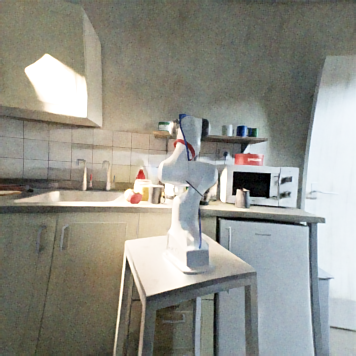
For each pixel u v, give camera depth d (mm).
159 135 1476
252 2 1646
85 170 1492
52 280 1020
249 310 710
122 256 1046
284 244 1119
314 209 1598
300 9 1681
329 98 1575
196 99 1631
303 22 1687
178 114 1621
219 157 1642
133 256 741
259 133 1691
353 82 1585
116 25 1559
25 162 1524
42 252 1011
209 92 1639
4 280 1003
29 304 1014
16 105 1235
